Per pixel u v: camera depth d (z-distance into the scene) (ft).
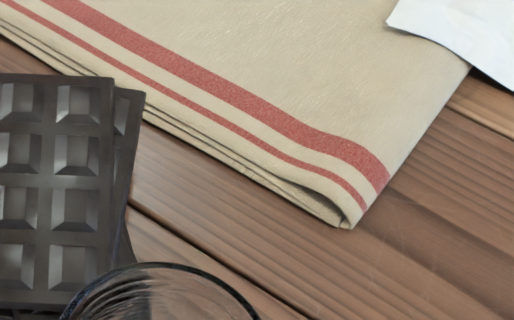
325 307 1.223
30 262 1.082
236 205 1.310
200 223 1.296
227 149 1.336
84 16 1.470
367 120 1.324
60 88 1.222
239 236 1.283
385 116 1.327
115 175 1.181
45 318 1.103
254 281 1.254
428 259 1.256
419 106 1.347
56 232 1.108
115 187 1.172
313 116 1.358
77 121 1.193
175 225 1.296
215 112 1.361
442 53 1.390
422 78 1.365
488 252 1.259
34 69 1.453
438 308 1.218
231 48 1.436
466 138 1.359
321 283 1.242
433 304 1.221
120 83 1.397
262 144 1.329
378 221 1.290
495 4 1.436
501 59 1.400
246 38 1.446
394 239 1.274
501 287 1.231
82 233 1.107
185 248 1.276
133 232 1.292
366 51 1.421
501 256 1.255
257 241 1.278
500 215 1.289
